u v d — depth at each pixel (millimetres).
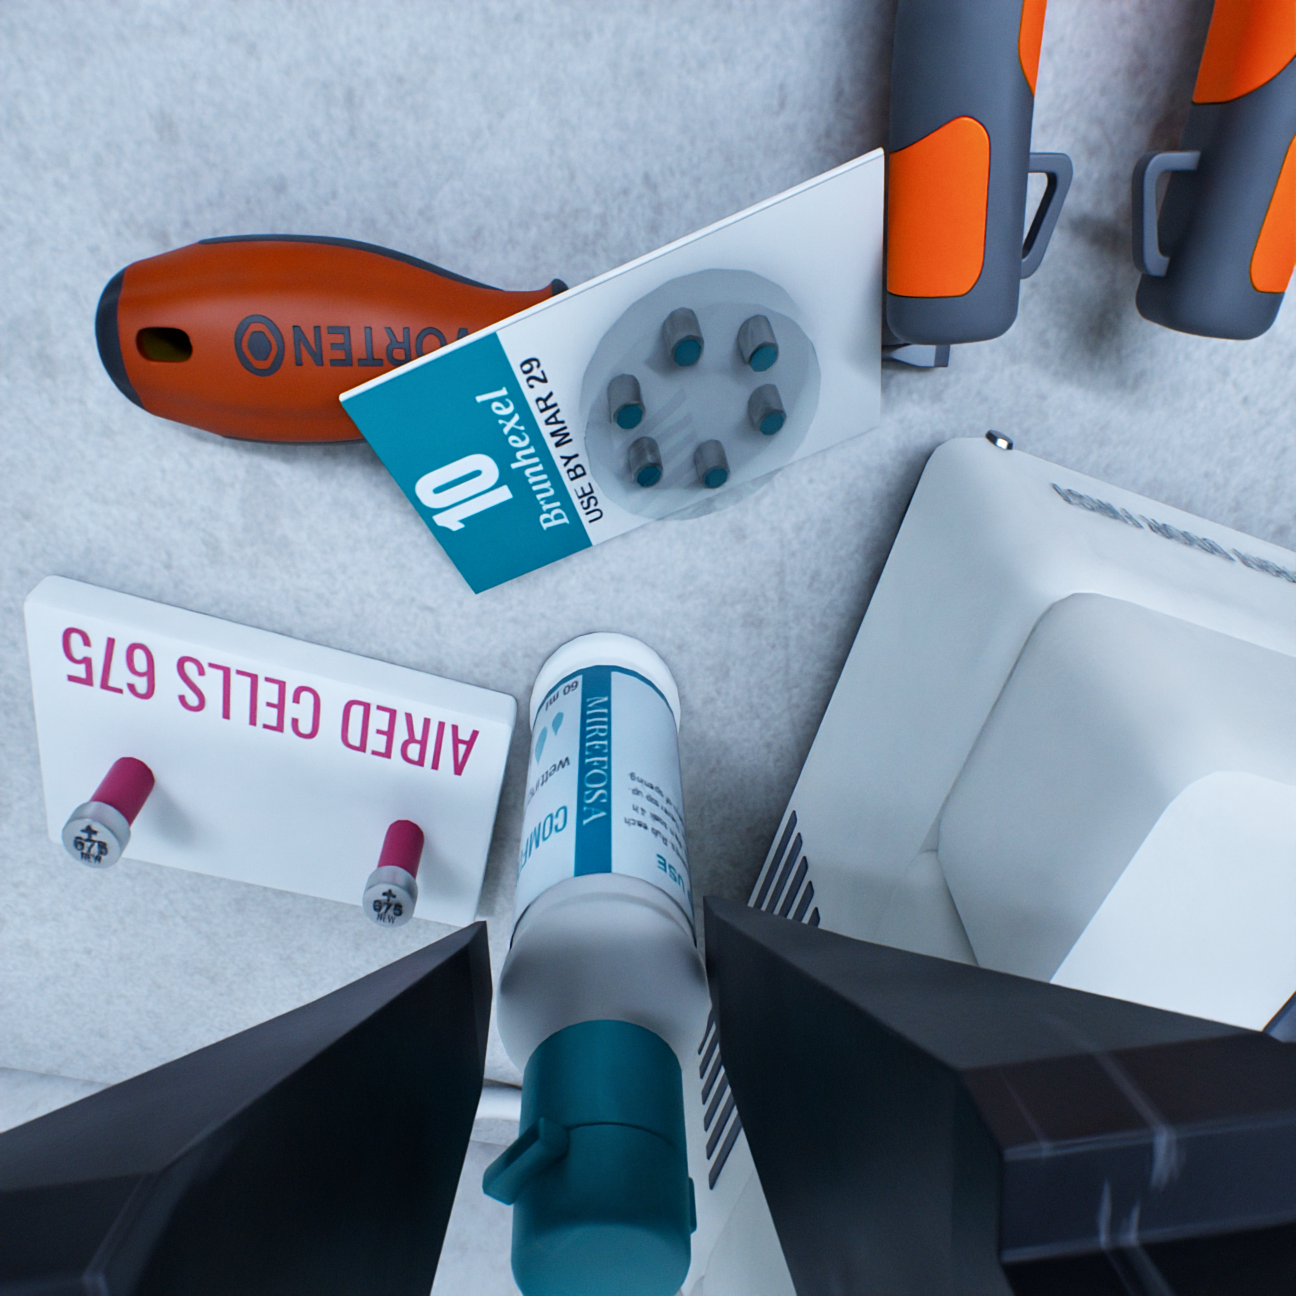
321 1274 68
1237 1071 51
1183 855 89
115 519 162
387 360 127
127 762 174
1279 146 114
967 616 128
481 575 163
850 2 129
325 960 220
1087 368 157
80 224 138
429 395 128
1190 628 107
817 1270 82
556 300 121
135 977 220
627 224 142
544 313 121
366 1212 76
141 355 123
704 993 126
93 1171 50
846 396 150
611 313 124
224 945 216
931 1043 57
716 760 196
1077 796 98
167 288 122
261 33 127
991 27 107
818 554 172
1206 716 89
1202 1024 56
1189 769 87
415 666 180
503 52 130
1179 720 90
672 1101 112
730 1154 183
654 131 136
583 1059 110
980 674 123
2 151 133
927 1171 57
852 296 133
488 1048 240
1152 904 92
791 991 82
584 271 145
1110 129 138
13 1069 237
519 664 181
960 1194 53
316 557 167
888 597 155
